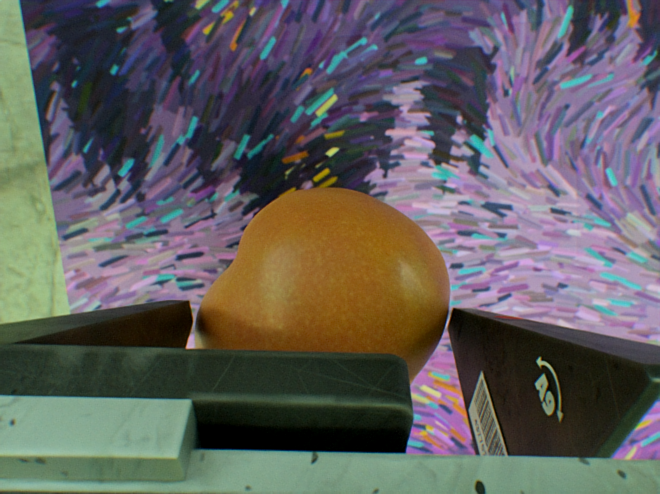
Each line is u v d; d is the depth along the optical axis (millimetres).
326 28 235
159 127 238
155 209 244
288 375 58
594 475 56
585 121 246
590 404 79
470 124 244
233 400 55
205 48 234
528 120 244
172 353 60
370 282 141
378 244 146
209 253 248
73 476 53
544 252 254
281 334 139
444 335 258
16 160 238
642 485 55
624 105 245
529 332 103
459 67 240
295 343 138
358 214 152
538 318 259
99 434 52
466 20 237
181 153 240
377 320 140
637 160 249
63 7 229
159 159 240
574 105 244
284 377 58
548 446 93
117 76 234
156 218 244
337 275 140
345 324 138
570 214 252
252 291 145
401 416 57
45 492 52
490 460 57
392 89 240
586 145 247
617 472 56
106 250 246
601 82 243
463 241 252
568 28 239
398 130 243
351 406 56
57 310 249
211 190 243
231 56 235
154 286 249
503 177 248
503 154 246
